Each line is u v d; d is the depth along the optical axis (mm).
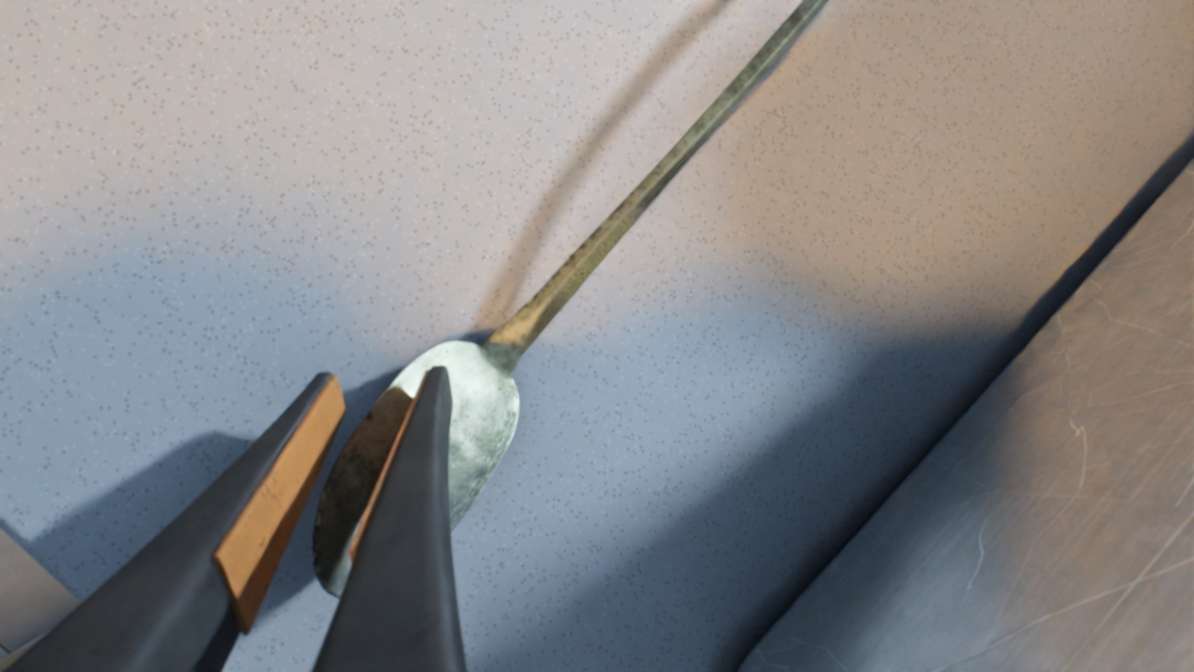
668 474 208
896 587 179
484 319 197
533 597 199
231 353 182
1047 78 242
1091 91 247
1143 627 129
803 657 182
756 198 217
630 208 192
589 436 203
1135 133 251
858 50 226
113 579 114
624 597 205
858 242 224
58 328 173
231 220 182
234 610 124
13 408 170
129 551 176
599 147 205
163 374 178
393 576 111
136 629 105
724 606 212
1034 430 189
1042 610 146
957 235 233
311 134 187
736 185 215
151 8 179
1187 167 237
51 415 172
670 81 211
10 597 959
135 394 177
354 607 106
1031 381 205
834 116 223
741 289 215
